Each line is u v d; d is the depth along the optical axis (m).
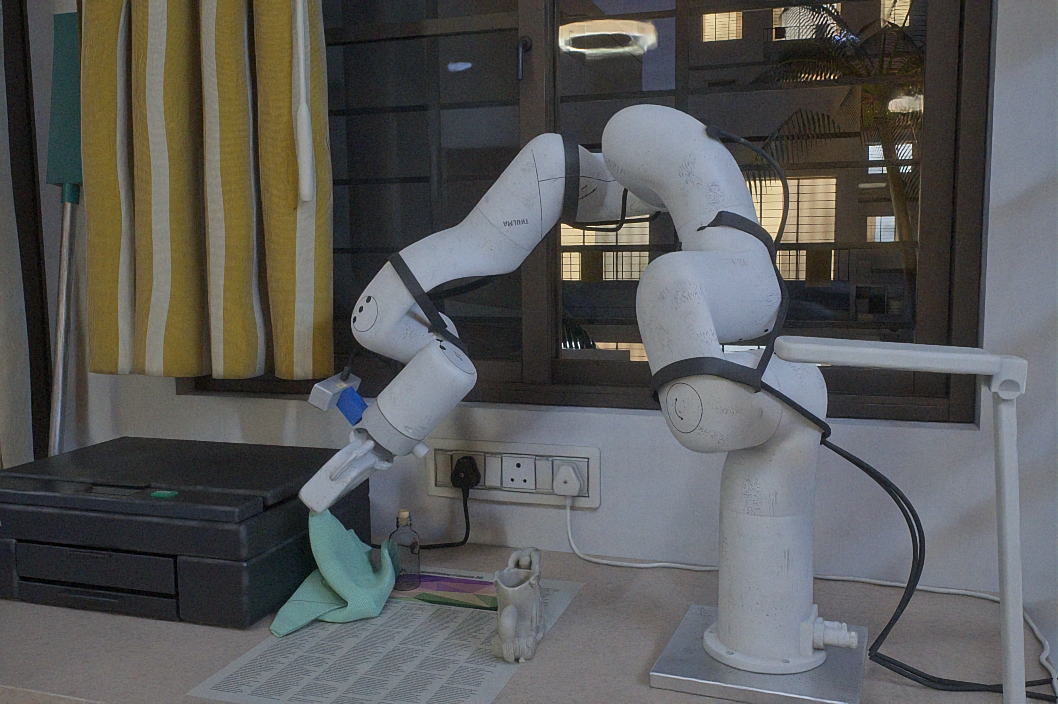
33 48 1.605
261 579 1.132
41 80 1.607
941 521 1.242
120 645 1.086
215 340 1.337
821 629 0.974
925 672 0.994
